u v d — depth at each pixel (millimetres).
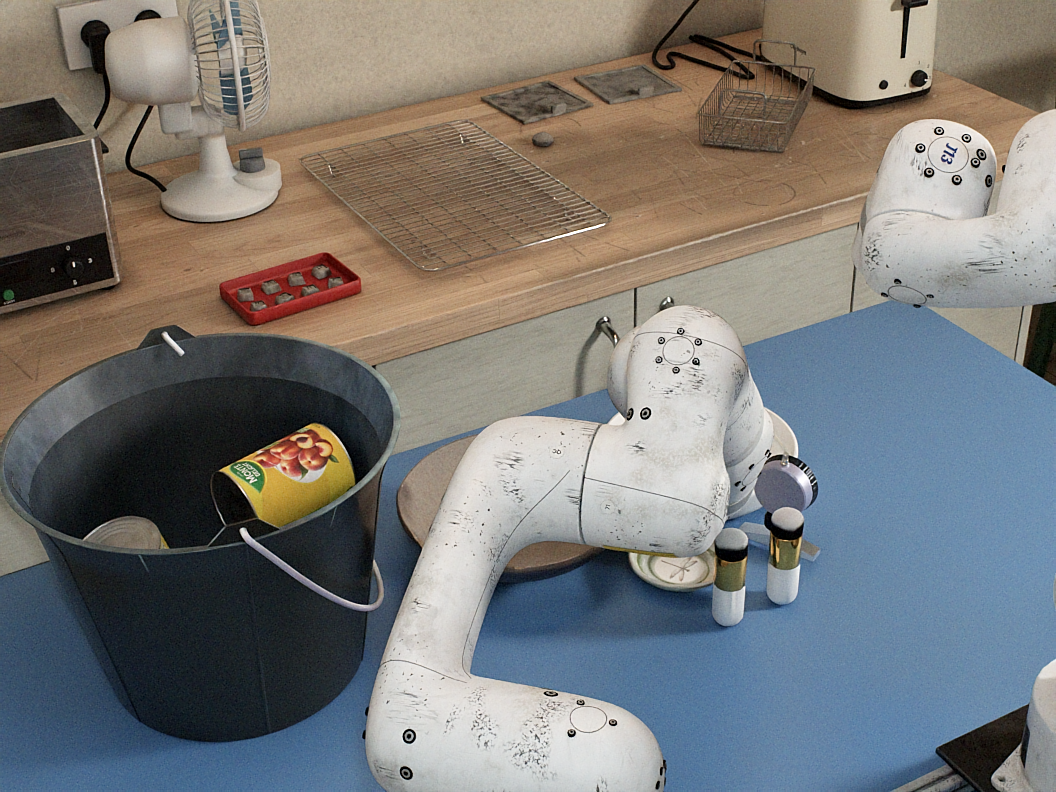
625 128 2122
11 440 1225
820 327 1822
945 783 1167
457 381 1781
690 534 943
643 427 954
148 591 1133
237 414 1381
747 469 1181
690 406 951
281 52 2099
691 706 1278
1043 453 1582
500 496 953
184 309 1702
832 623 1363
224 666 1192
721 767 1217
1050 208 913
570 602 1399
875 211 1005
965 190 982
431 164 2032
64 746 1256
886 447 1600
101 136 2026
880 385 1706
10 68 1924
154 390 1353
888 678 1300
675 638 1352
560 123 2144
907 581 1410
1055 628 1347
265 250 1824
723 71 2308
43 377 1583
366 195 1914
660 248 1799
